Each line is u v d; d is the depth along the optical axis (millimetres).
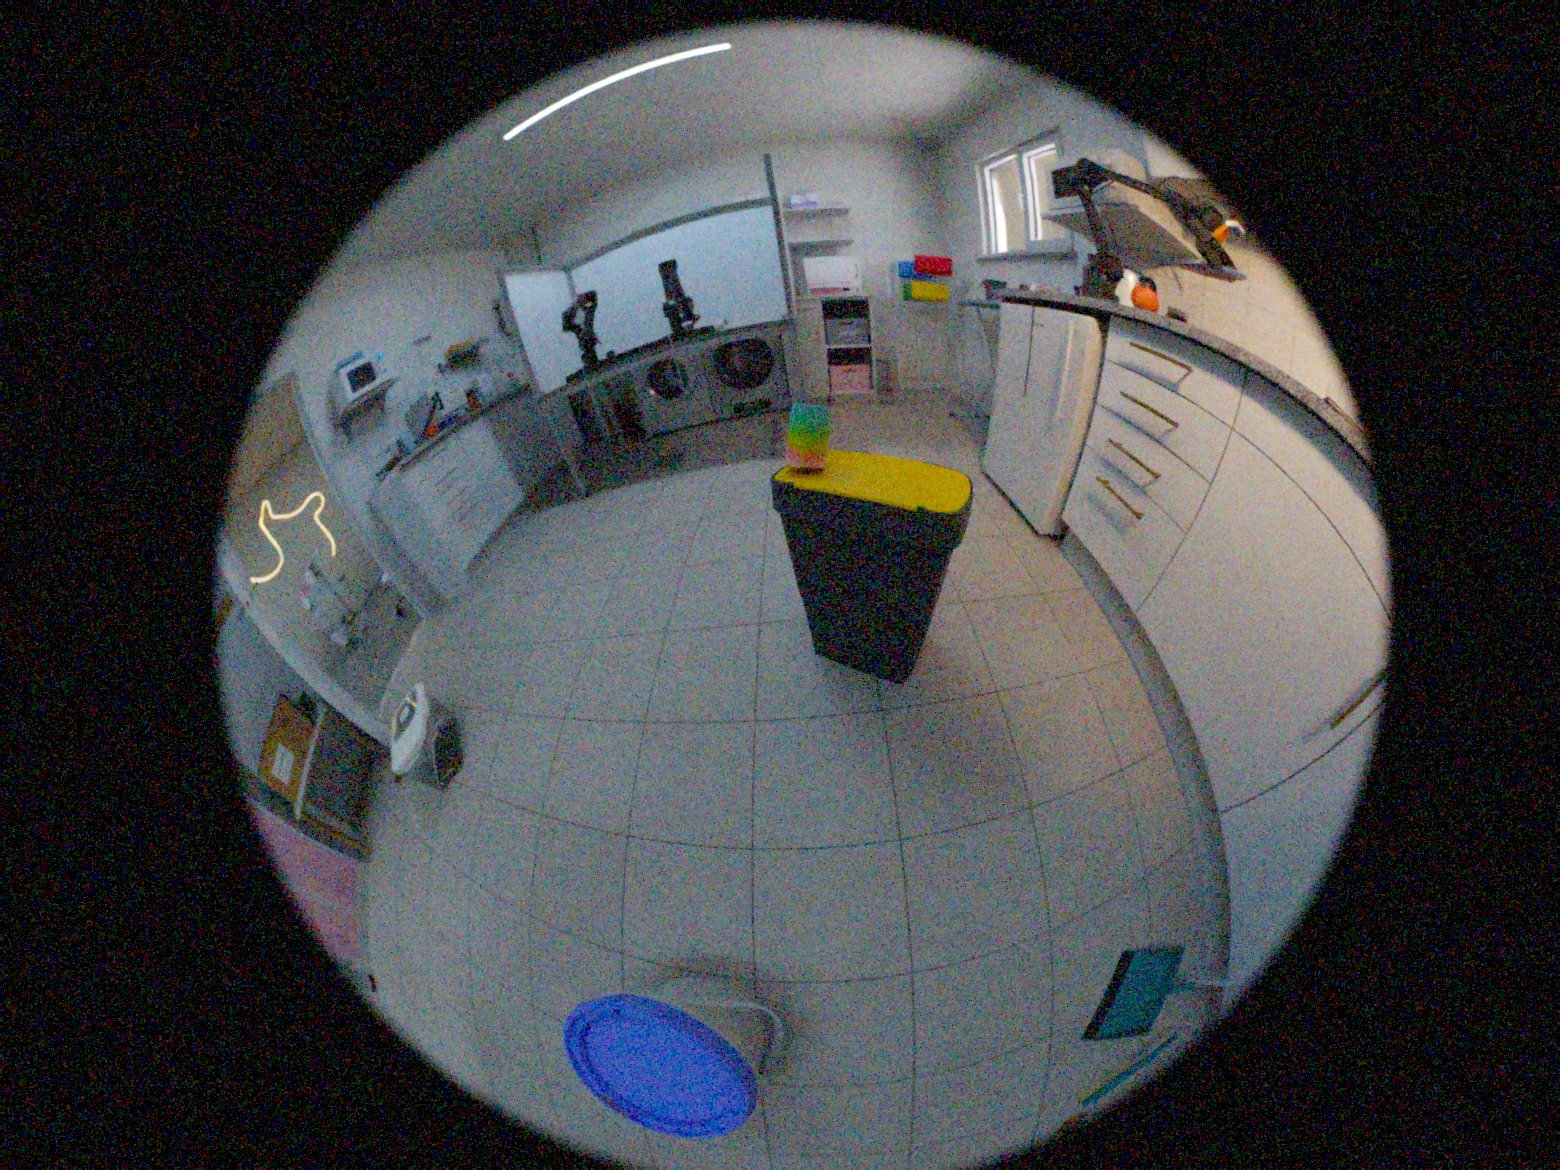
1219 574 331
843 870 528
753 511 1377
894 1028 269
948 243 1521
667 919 465
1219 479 284
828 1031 281
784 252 908
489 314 1270
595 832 593
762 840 585
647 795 661
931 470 541
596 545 1400
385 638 1294
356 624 1351
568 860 537
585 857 548
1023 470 1057
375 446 702
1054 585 929
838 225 1509
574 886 493
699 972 383
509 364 1739
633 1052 134
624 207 1123
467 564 1295
